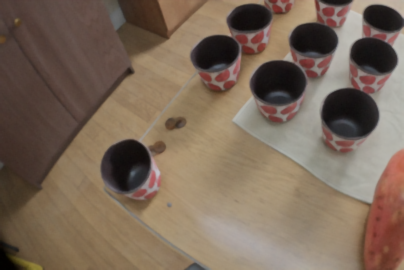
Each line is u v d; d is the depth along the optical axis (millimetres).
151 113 1370
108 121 1339
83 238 925
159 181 407
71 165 1163
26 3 788
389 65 507
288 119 482
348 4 579
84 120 1311
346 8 588
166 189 416
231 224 381
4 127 798
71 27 1045
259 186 420
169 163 446
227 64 568
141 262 892
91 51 1196
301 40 561
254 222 383
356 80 499
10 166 839
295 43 553
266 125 488
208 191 416
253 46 570
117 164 403
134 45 1695
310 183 420
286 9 664
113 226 985
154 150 456
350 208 388
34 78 923
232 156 454
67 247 878
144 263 890
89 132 1294
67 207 1013
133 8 1672
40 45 914
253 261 343
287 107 438
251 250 354
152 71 1549
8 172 1081
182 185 422
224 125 492
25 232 870
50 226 930
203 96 533
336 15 599
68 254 855
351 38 613
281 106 430
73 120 1192
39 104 975
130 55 1640
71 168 1152
